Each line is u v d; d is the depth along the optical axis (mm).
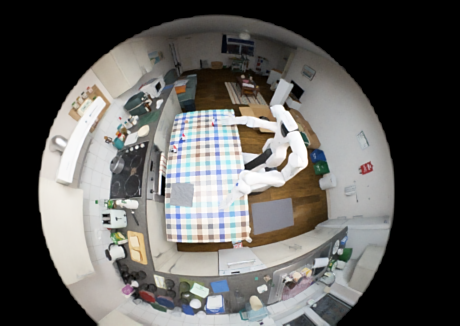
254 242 1585
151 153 927
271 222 1630
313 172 1781
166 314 508
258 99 2142
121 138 871
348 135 674
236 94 2166
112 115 627
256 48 1192
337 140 1048
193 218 952
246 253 1220
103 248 565
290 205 1667
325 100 825
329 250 679
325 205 1653
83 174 418
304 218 1626
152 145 925
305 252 810
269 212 1658
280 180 739
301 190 1717
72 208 195
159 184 1013
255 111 1860
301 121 1852
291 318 304
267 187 1506
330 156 1412
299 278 548
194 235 926
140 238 733
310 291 512
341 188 1196
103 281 340
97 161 600
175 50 1151
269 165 991
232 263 902
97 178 627
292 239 1358
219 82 2328
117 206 794
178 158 1049
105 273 433
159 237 1008
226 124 1009
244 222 943
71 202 191
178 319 474
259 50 1277
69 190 176
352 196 864
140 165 851
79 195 271
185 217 953
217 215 955
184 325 399
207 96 2149
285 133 582
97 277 293
